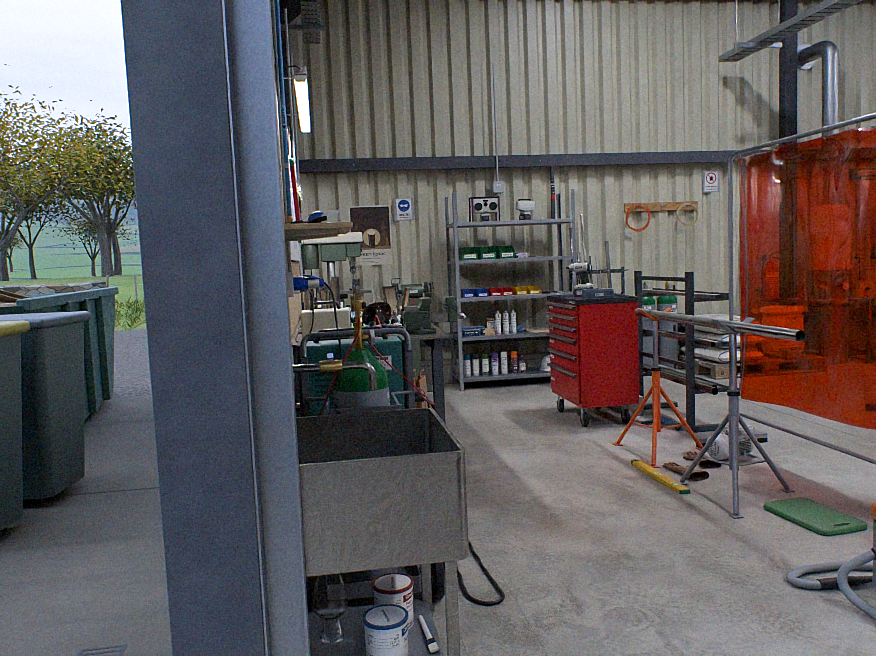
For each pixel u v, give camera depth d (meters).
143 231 1.518
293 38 6.941
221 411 1.574
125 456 5.012
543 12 7.317
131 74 1.489
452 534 1.784
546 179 7.482
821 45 7.399
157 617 2.656
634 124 7.584
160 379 1.548
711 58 7.614
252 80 1.602
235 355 1.569
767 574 2.785
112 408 6.821
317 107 7.030
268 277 1.643
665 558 2.969
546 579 2.824
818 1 7.748
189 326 1.549
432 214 7.331
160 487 1.567
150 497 4.075
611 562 2.953
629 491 3.818
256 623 1.625
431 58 7.163
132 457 4.976
